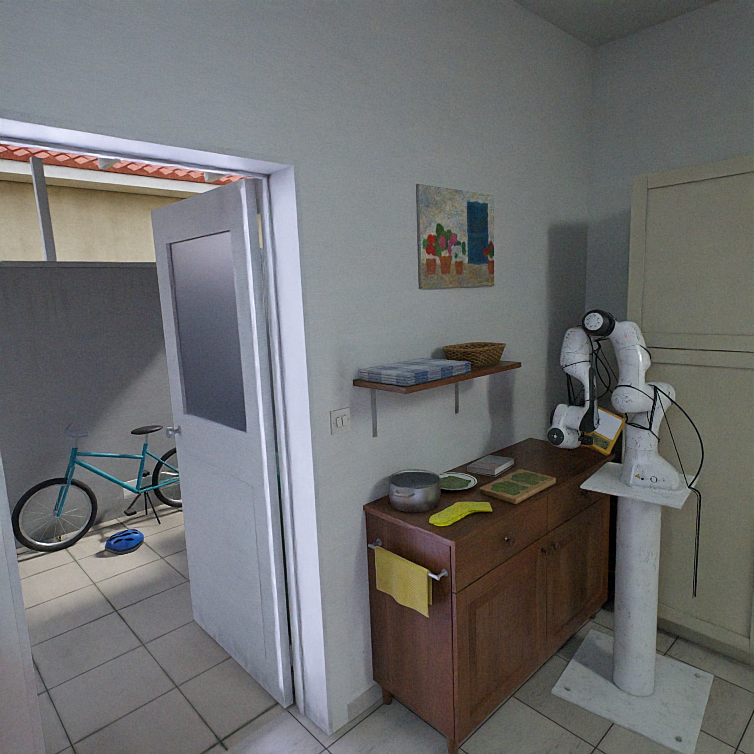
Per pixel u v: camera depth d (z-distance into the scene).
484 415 2.529
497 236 2.467
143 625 2.751
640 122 2.783
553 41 2.630
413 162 2.047
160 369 4.219
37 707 1.331
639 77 2.759
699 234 2.158
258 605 2.190
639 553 2.045
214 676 2.361
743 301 2.082
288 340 1.846
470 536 1.760
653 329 2.333
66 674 2.423
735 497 2.198
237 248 1.918
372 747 1.965
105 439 3.989
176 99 1.421
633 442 2.015
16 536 3.443
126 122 1.343
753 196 2.015
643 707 2.087
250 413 2.022
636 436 2.003
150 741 2.038
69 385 3.792
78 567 3.380
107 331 3.929
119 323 3.980
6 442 3.571
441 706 1.880
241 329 1.981
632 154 2.831
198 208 2.091
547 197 2.731
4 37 1.166
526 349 2.731
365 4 1.821
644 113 2.764
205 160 1.581
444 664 1.839
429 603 1.797
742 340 2.096
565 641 2.495
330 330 1.845
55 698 2.283
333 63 1.753
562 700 2.149
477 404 2.482
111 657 2.520
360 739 2.001
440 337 2.254
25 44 1.192
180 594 3.018
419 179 2.079
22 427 3.624
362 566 2.060
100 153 1.443
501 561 1.928
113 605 2.943
